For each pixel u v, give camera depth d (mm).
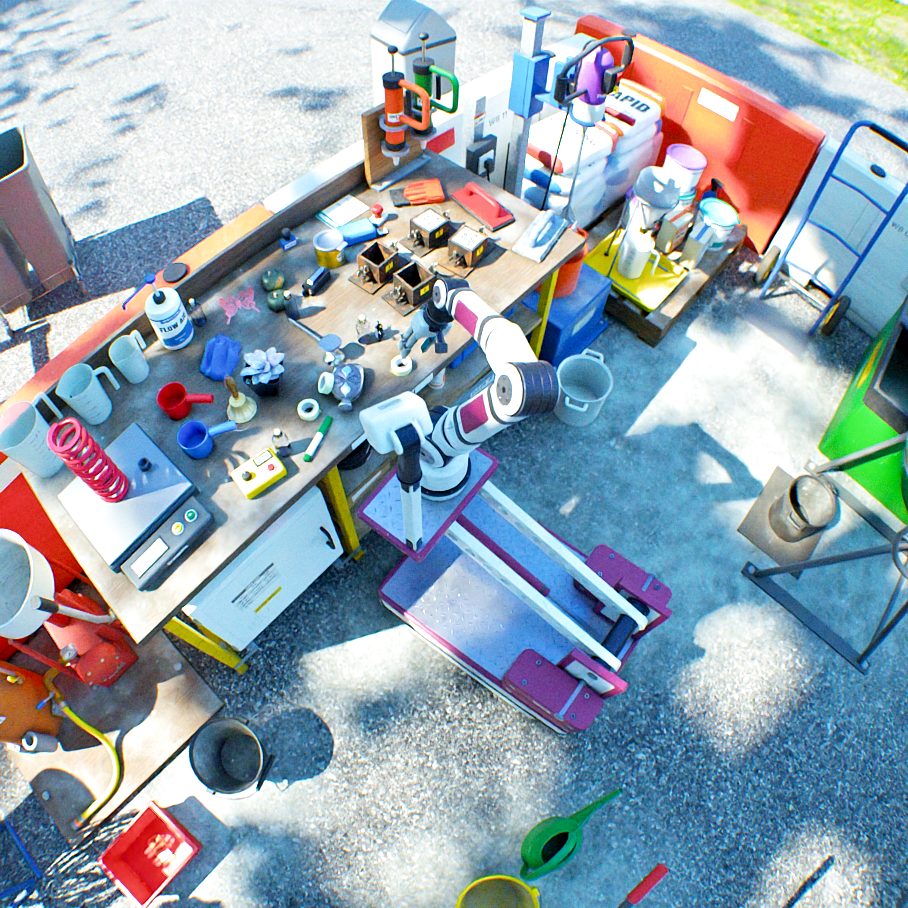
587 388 2722
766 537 2418
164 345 1726
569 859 1718
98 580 1414
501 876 1655
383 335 1763
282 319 1799
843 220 2742
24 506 1887
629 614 1739
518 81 1938
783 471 2563
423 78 1770
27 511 1910
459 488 1628
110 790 1840
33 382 1781
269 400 1668
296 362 1727
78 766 1887
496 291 1864
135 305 1928
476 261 1902
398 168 2119
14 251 2676
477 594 2060
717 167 3093
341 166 2262
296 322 1760
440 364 1734
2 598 1679
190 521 1454
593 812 1775
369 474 1971
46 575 1622
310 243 1948
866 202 2582
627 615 1747
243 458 1585
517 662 1804
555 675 1787
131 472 1488
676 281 2878
